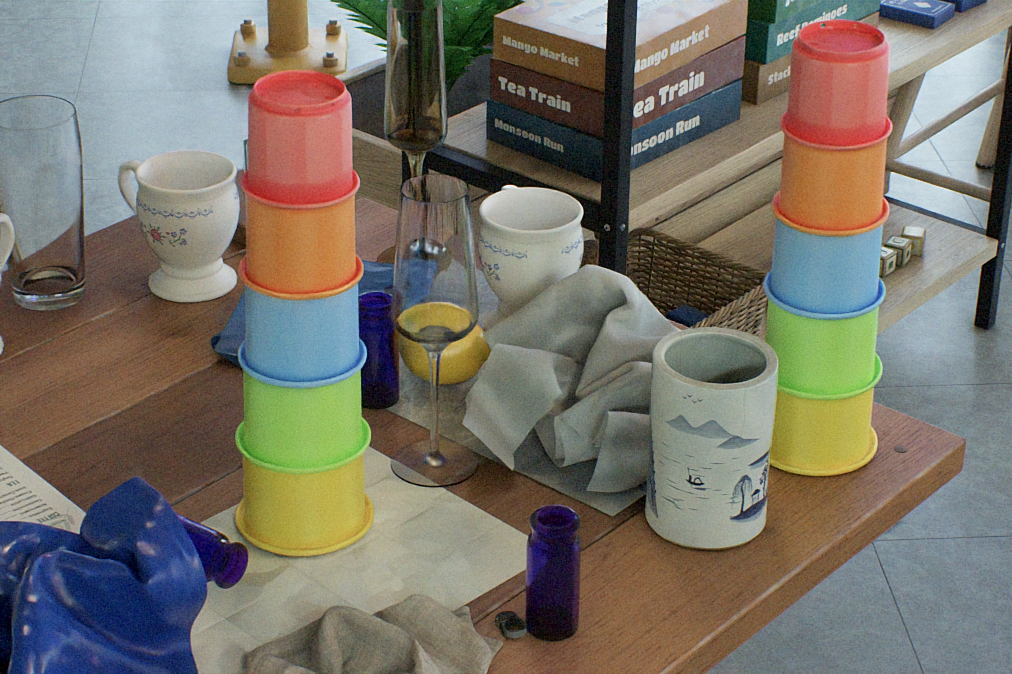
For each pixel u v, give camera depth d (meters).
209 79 4.310
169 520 1.475
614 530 1.622
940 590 2.840
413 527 1.621
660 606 1.540
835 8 2.892
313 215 1.472
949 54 3.046
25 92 4.243
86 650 1.413
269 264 1.492
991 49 4.498
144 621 1.454
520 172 2.647
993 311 3.446
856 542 1.643
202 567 1.468
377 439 1.729
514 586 1.559
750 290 3.013
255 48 4.365
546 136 2.651
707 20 2.668
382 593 1.549
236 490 1.663
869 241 1.609
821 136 1.565
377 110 2.958
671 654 1.492
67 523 1.614
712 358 1.615
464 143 2.716
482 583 1.561
